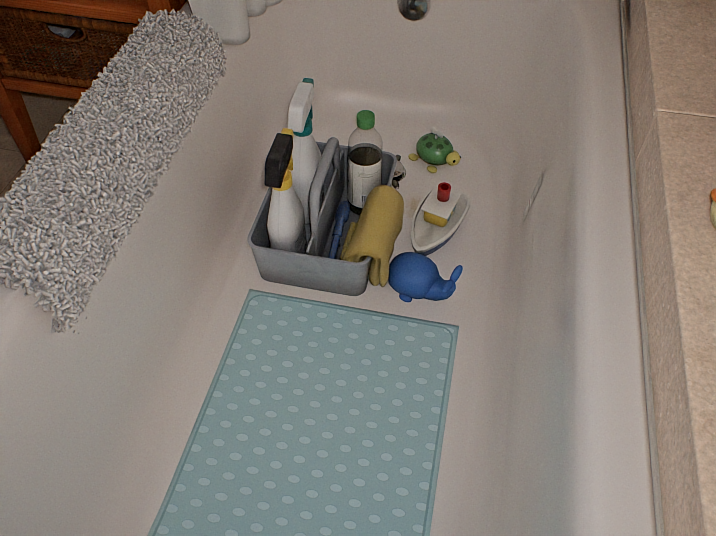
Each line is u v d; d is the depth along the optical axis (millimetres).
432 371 1020
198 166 1058
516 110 1277
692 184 690
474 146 1351
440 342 1054
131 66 919
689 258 626
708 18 895
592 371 649
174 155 925
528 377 851
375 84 1390
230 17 1040
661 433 588
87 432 832
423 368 1023
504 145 1313
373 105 1408
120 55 950
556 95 1079
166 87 917
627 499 568
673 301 604
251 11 1127
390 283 1098
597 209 789
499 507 830
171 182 978
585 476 586
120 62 925
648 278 699
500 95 1313
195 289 1078
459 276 1059
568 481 608
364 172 1142
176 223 1006
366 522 874
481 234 1206
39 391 738
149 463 919
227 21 1045
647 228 733
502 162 1298
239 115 1186
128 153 833
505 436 893
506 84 1293
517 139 1270
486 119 1353
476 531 849
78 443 816
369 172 1143
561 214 878
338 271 1059
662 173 704
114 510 861
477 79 1330
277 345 1049
